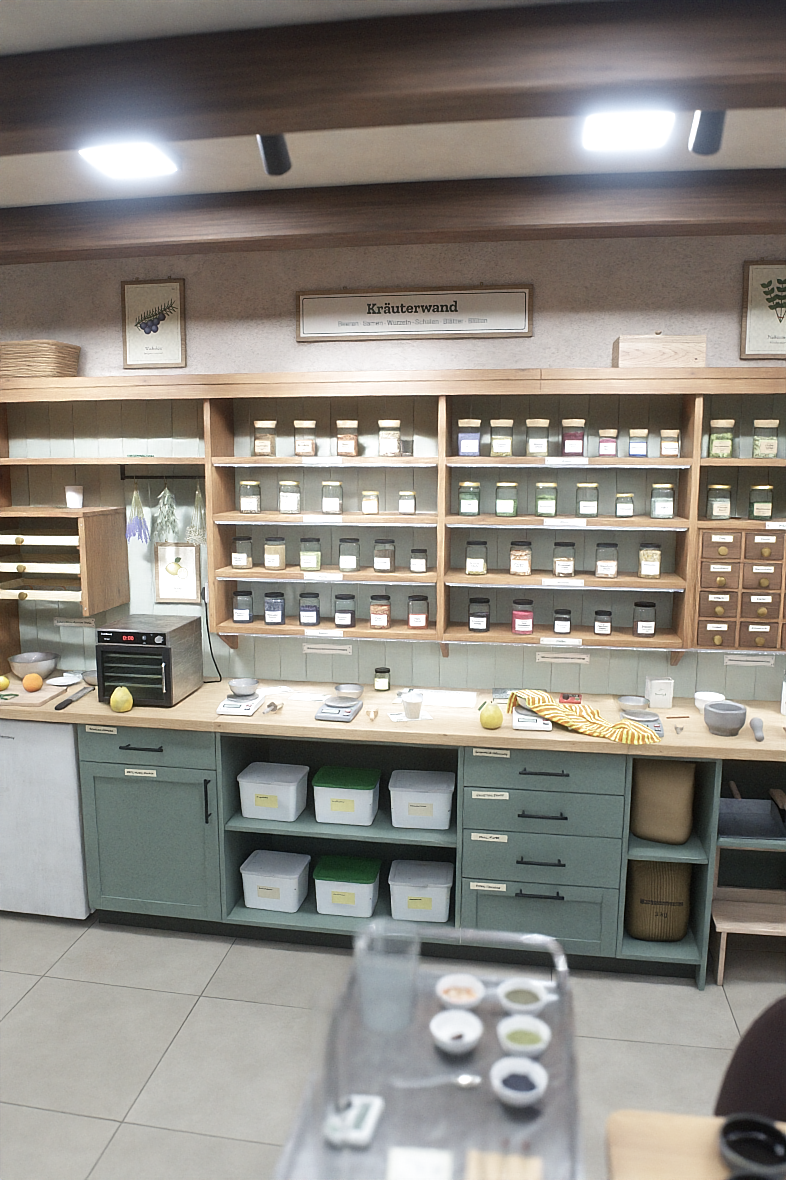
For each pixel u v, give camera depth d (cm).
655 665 338.4
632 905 304.2
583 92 163.3
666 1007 285.4
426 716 313.6
